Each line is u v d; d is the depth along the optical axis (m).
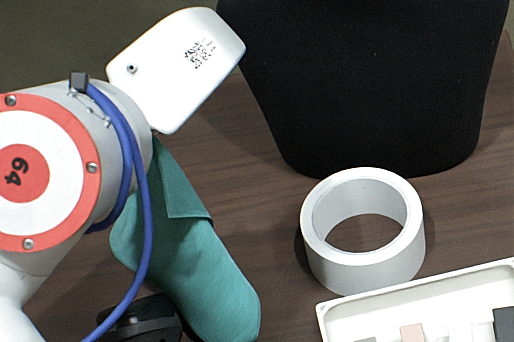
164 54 0.826
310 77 1.096
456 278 1.108
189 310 1.078
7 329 0.681
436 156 1.175
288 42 1.080
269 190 1.201
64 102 0.681
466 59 1.097
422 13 1.066
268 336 1.111
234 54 0.848
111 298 1.141
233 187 1.205
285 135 1.154
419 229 1.110
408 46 1.082
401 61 1.089
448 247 1.155
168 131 0.834
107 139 0.701
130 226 1.043
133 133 0.736
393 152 1.159
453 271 1.104
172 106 0.831
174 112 0.831
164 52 0.825
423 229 1.132
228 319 1.074
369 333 1.102
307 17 1.065
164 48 0.825
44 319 1.132
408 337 1.072
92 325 1.126
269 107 1.132
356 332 1.103
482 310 1.109
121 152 0.724
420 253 1.132
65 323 1.129
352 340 1.099
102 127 0.702
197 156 1.229
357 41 1.078
